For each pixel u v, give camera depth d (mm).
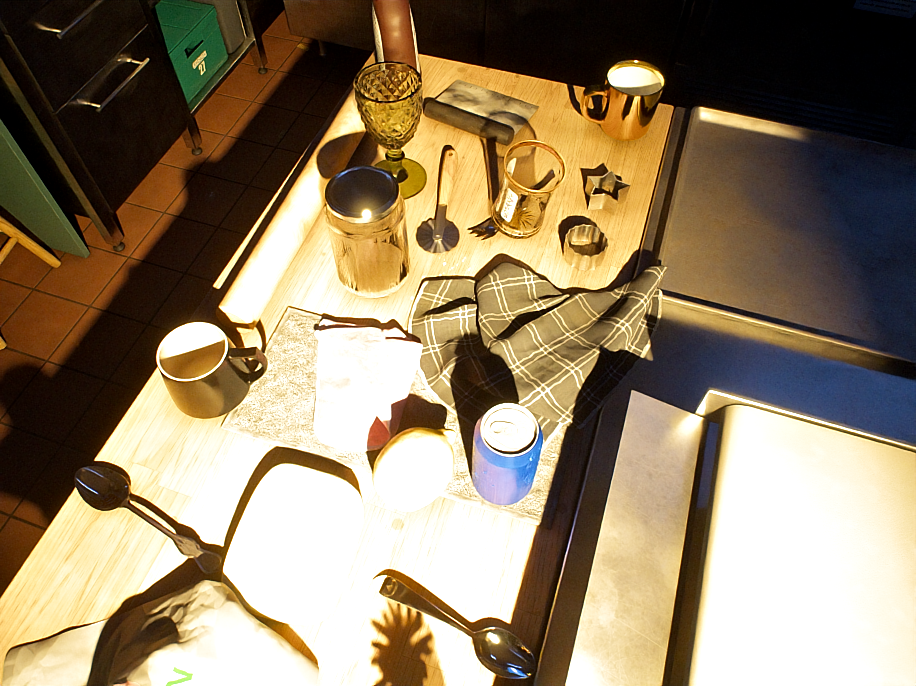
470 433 765
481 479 676
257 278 836
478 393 792
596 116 1035
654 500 622
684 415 673
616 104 987
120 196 2020
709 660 516
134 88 1955
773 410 632
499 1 2137
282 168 2318
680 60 2097
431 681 628
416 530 708
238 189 2262
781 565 554
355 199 759
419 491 669
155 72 2019
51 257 2044
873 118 2054
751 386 803
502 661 637
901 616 532
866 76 1951
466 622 657
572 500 726
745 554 559
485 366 777
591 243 929
